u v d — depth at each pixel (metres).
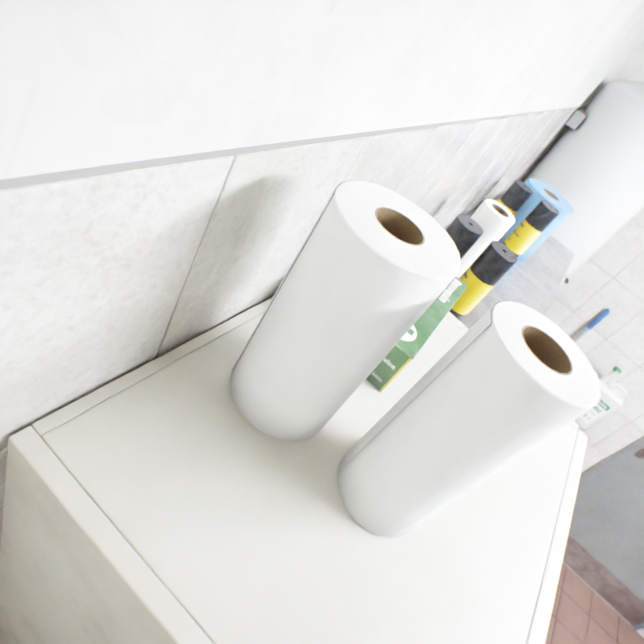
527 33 0.643
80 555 0.361
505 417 0.323
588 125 1.790
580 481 2.755
